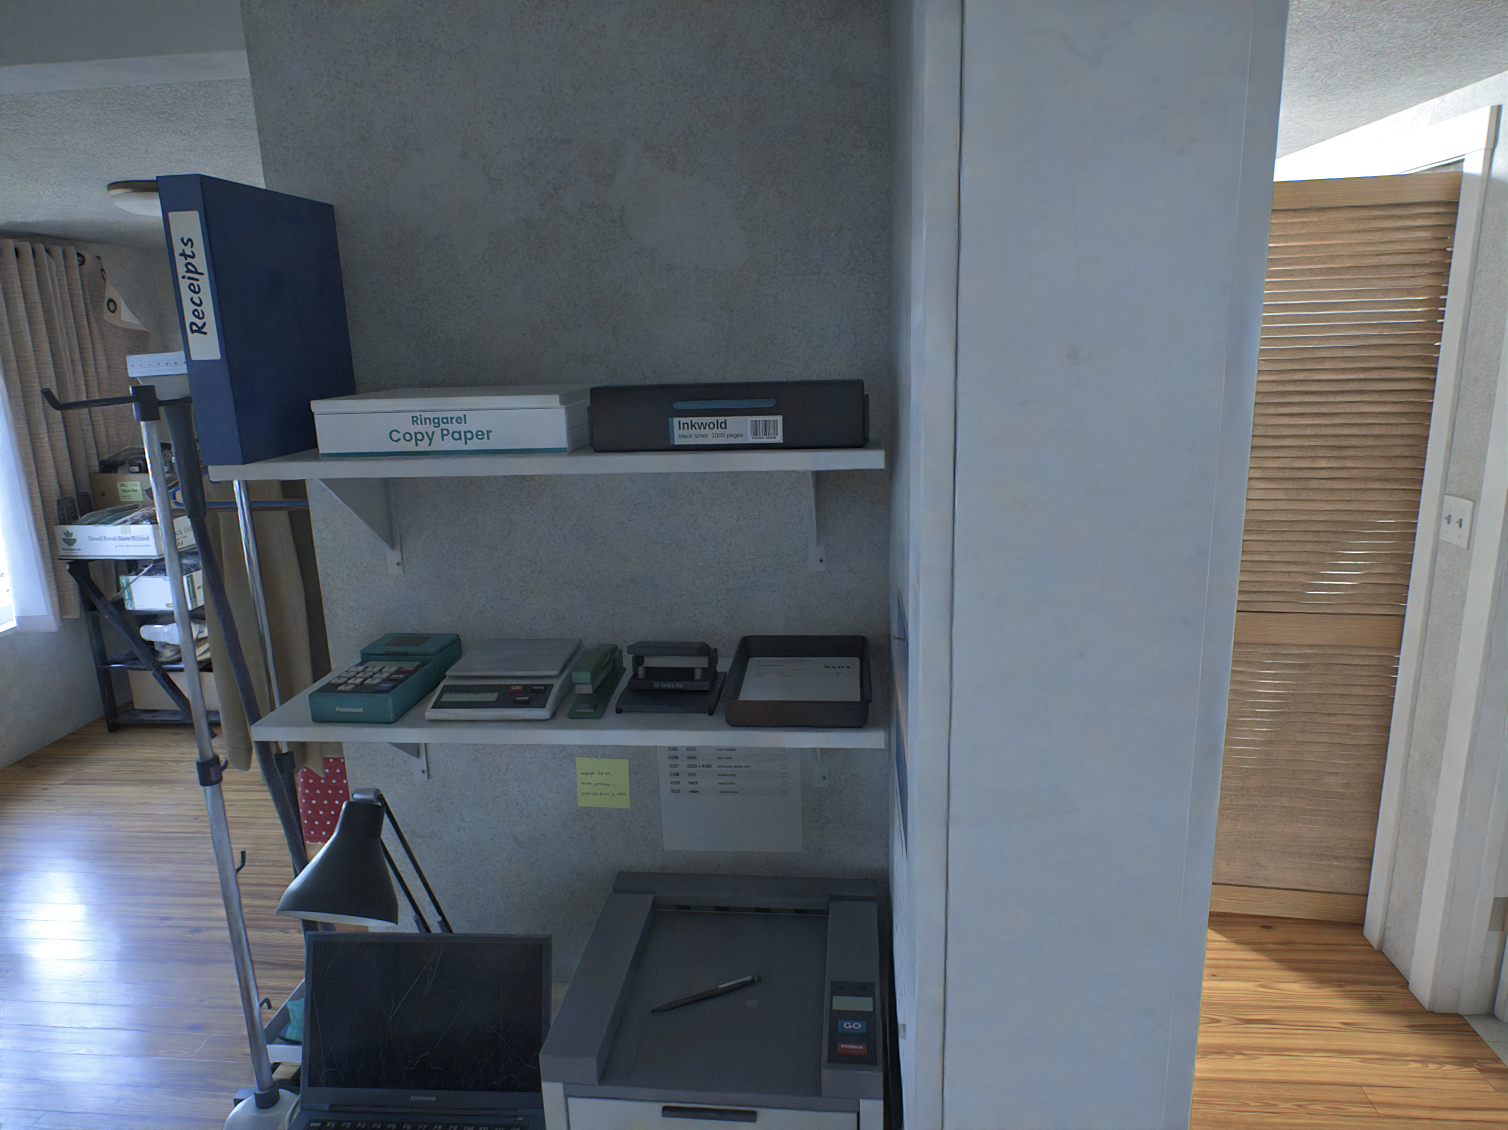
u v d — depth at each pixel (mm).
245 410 1051
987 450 465
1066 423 459
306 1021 1230
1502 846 2283
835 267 1197
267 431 1091
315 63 1200
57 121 2144
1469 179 2218
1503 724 2215
